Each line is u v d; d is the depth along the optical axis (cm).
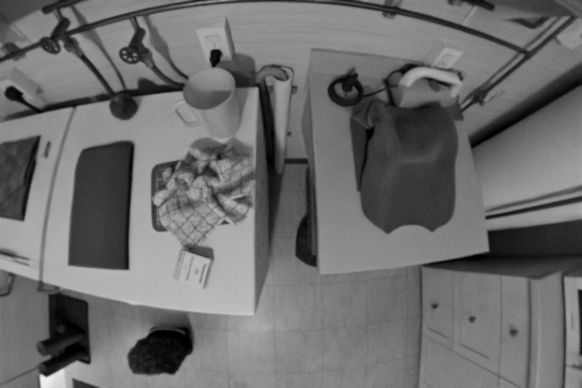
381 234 52.7
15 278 86.9
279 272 133.3
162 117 57.1
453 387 75.3
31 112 69.6
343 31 51.2
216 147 54.1
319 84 64.4
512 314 56.2
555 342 40.4
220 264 47.3
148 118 57.0
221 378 112.4
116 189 49.2
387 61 58.1
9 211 47.0
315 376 114.3
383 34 50.7
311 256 135.9
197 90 47.0
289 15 47.0
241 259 47.7
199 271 44.5
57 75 54.1
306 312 126.6
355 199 55.0
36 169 52.0
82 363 106.3
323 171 56.9
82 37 43.5
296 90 74.8
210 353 117.1
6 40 31.8
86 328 114.5
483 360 63.3
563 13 18.3
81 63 52.2
